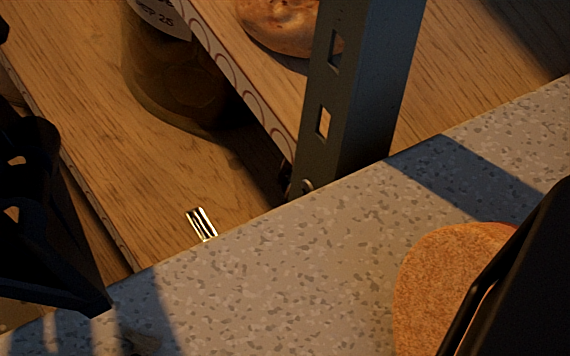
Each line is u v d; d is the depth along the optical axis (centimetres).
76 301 52.0
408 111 70.3
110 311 56.0
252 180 107.9
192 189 106.8
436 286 52.3
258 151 109.6
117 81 112.5
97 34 115.4
